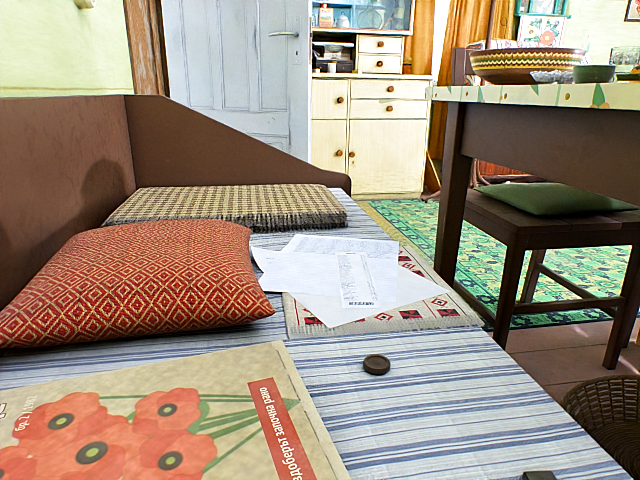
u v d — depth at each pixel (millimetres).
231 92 2152
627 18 3472
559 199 1074
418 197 3146
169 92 2294
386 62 2960
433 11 3153
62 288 484
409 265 744
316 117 2806
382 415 399
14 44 729
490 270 1879
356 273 701
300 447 325
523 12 3298
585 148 632
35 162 676
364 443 367
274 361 428
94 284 490
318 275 692
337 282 668
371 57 2931
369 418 395
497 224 1093
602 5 3413
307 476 301
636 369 1221
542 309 1103
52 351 488
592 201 1076
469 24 3193
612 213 1103
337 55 2991
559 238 1037
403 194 3117
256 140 1301
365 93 2811
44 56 838
